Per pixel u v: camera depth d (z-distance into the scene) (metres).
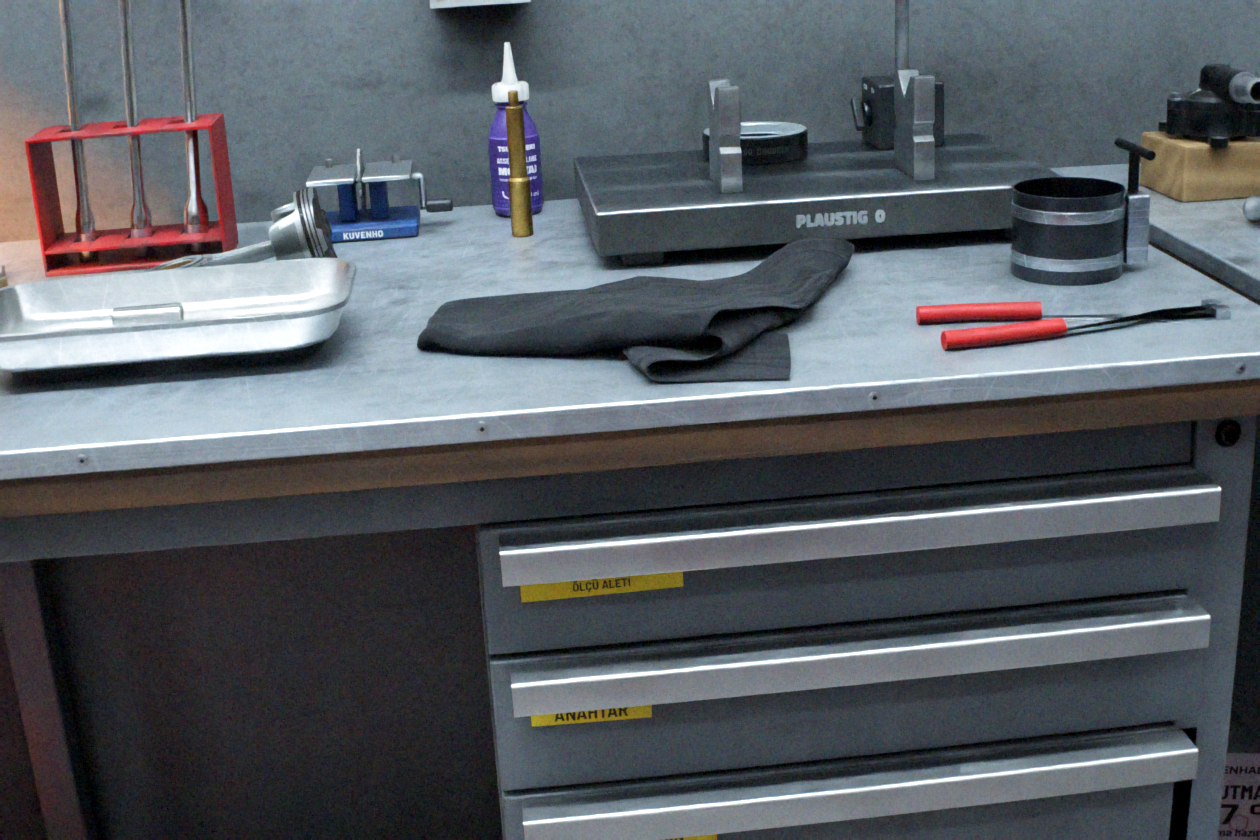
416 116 1.420
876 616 0.987
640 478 0.948
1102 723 1.029
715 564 0.936
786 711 1.002
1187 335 0.964
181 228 1.314
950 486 0.973
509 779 0.997
